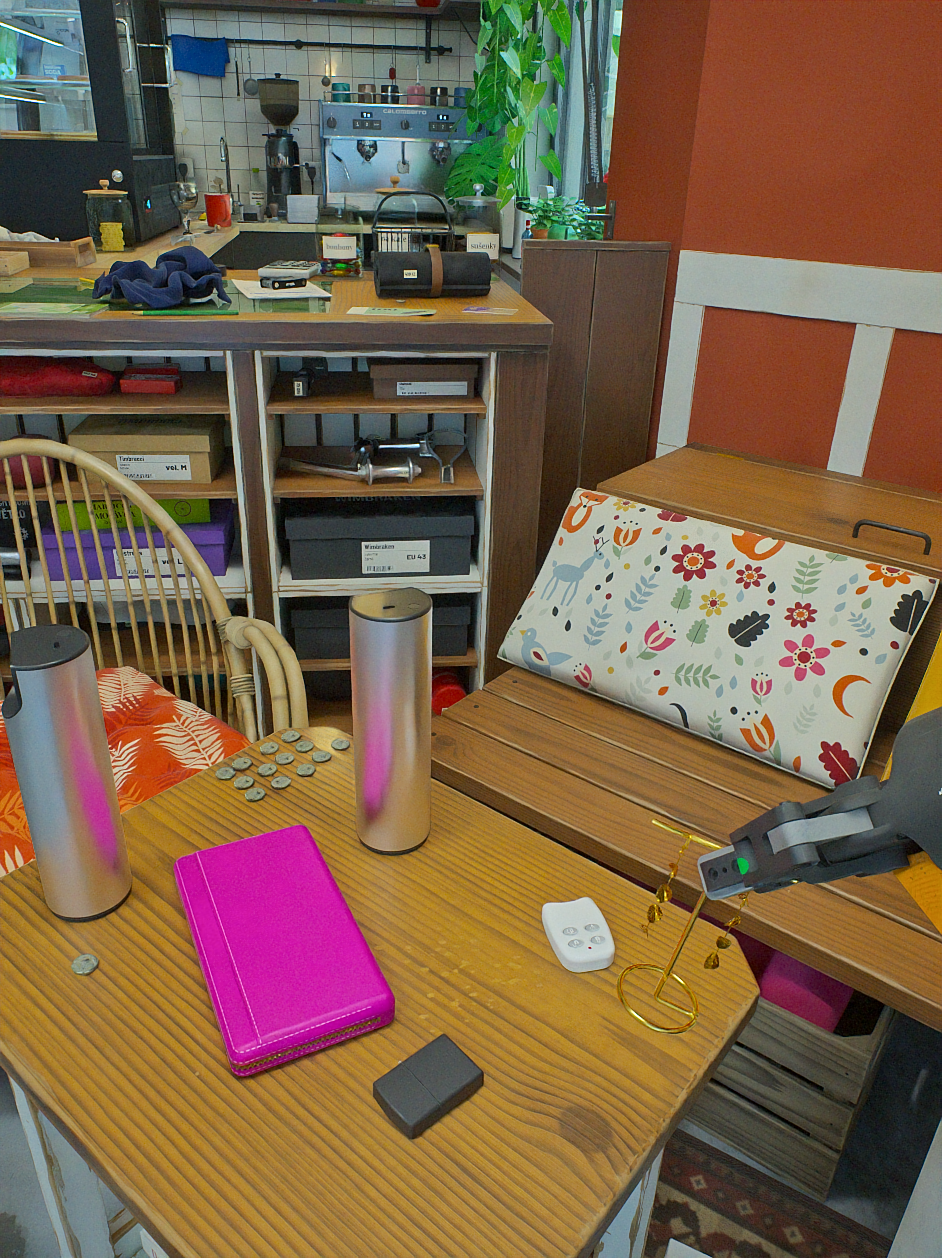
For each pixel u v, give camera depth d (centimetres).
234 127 447.5
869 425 162.0
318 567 166.9
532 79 364.7
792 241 160.1
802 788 126.3
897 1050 140.5
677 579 138.5
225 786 82.1
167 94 281.2
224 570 167.8
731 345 172.8
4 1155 122.4
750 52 154.1
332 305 158.0
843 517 145.7
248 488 156.1
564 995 62.6
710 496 153.1
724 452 176.4
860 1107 123.8
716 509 147.5
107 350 144.2
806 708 125.3
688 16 165.4
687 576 138.0
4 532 175.6
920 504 152.3
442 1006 61.6
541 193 324.0
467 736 135.5
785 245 161.0
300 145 454.0
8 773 118.4
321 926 64.1
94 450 156.6
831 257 157.1
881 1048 123.4
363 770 71.7
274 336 143.8
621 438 190.9
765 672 128.0
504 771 128.0
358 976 60.4
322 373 170.1
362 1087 56.1
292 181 442.1
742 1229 115.9
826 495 155.1
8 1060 57.4
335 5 412.9
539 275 174.7
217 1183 50.7
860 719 123.8
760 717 127.3
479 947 66.2
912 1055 139.8
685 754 132.8
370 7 414.7
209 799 80.4
